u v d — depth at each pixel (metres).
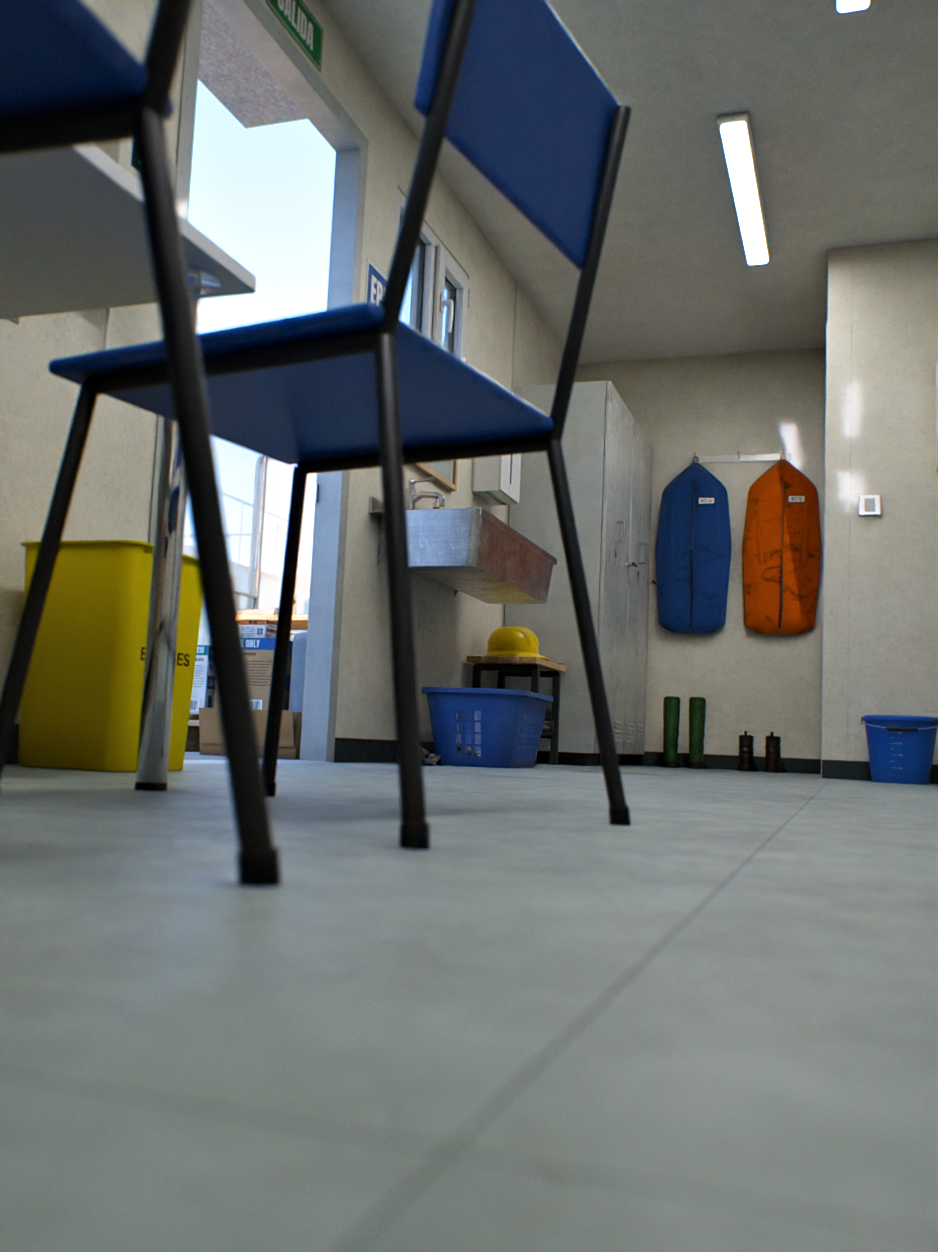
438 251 4.393
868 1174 0.221
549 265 5.237
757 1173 0.219
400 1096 0.257
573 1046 0.306
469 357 4.781
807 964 0.444
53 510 1.112
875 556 4.732
